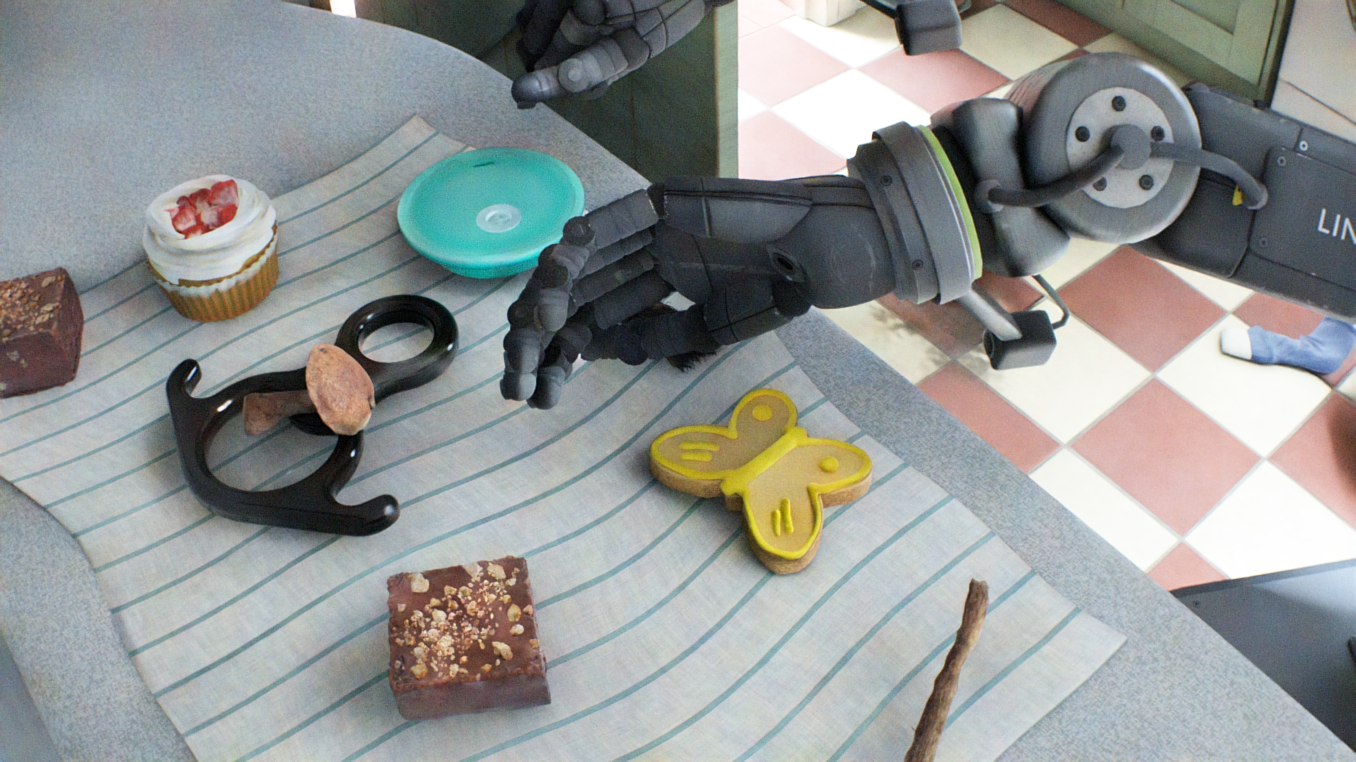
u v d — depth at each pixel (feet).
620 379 1.904
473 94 2.436
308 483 1.728
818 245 1.488
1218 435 5.585
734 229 1.509
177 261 1.940
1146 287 6.265
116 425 1.897
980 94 7.454
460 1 4.281
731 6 2.939
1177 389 5.794
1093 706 1.497
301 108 2.446
